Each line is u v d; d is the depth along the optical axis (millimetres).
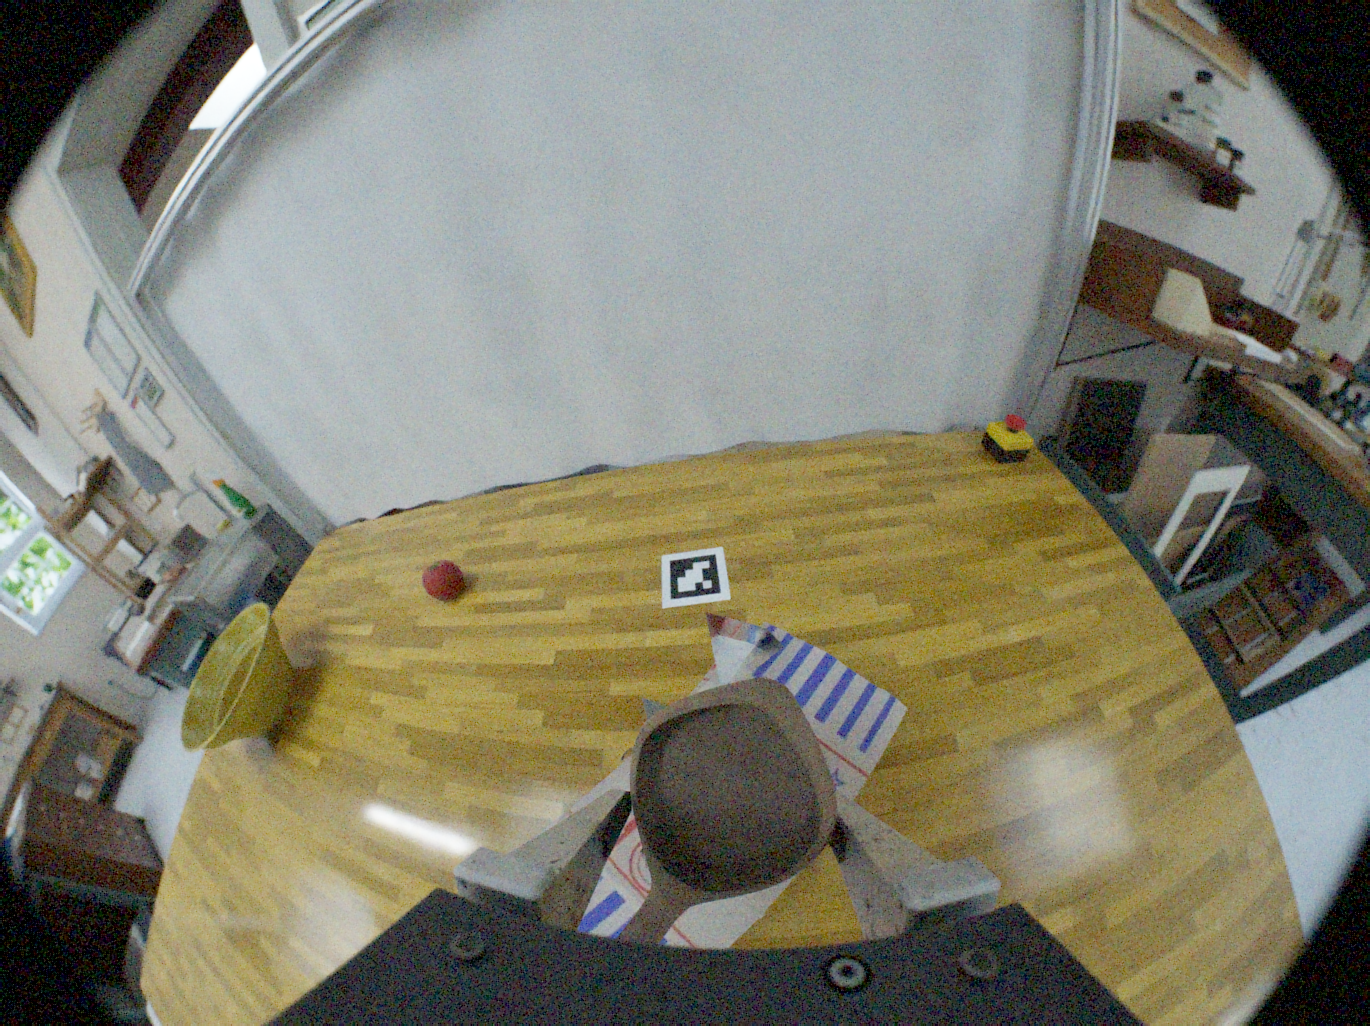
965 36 137
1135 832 141
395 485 732
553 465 700
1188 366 401
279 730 395
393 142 249
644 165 326
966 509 473
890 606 401
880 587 421
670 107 271
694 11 177
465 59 193
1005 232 333
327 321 423
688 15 181
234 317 361
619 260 429
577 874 70
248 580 752
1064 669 283
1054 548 387
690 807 117
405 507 788
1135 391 487
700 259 428
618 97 258
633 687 397
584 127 287
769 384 583
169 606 685
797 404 603
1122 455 591
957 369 509
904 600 401
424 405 583
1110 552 351
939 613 378
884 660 359
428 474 701
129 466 536
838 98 245
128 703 1089
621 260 430
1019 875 173
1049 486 463
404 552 664
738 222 392
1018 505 454
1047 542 397
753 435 674
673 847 112
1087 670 270
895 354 526
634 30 191
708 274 447
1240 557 333
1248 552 309
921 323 473
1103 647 278
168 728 1097
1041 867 168
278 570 1144
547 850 71
